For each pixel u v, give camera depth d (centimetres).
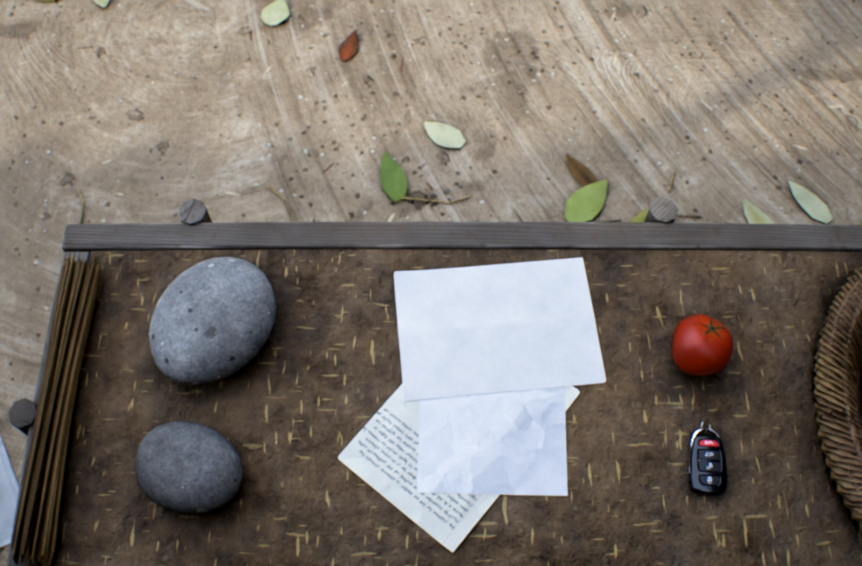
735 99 153.0
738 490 84.2
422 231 97.5
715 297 94.0
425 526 82.8
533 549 81.8
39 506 81.6
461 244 96.8
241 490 84.5
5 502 119.8
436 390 89.1
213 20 162.2
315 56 157.6
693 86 154.3
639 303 93.7
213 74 156.0
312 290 94.6
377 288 94.7
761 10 163.5
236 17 162.5
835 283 94.6
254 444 86.7
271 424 87.6
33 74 157.0
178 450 81.9
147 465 81.3
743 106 152.3
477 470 85.2
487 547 82.0
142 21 162.6
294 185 144.6
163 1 165.0
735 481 84.6
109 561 81.2
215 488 80.6
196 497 80.1
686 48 158.5
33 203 143.6
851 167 146.3
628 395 88.9
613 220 140.6
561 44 158.7
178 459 81.4
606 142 148.4
